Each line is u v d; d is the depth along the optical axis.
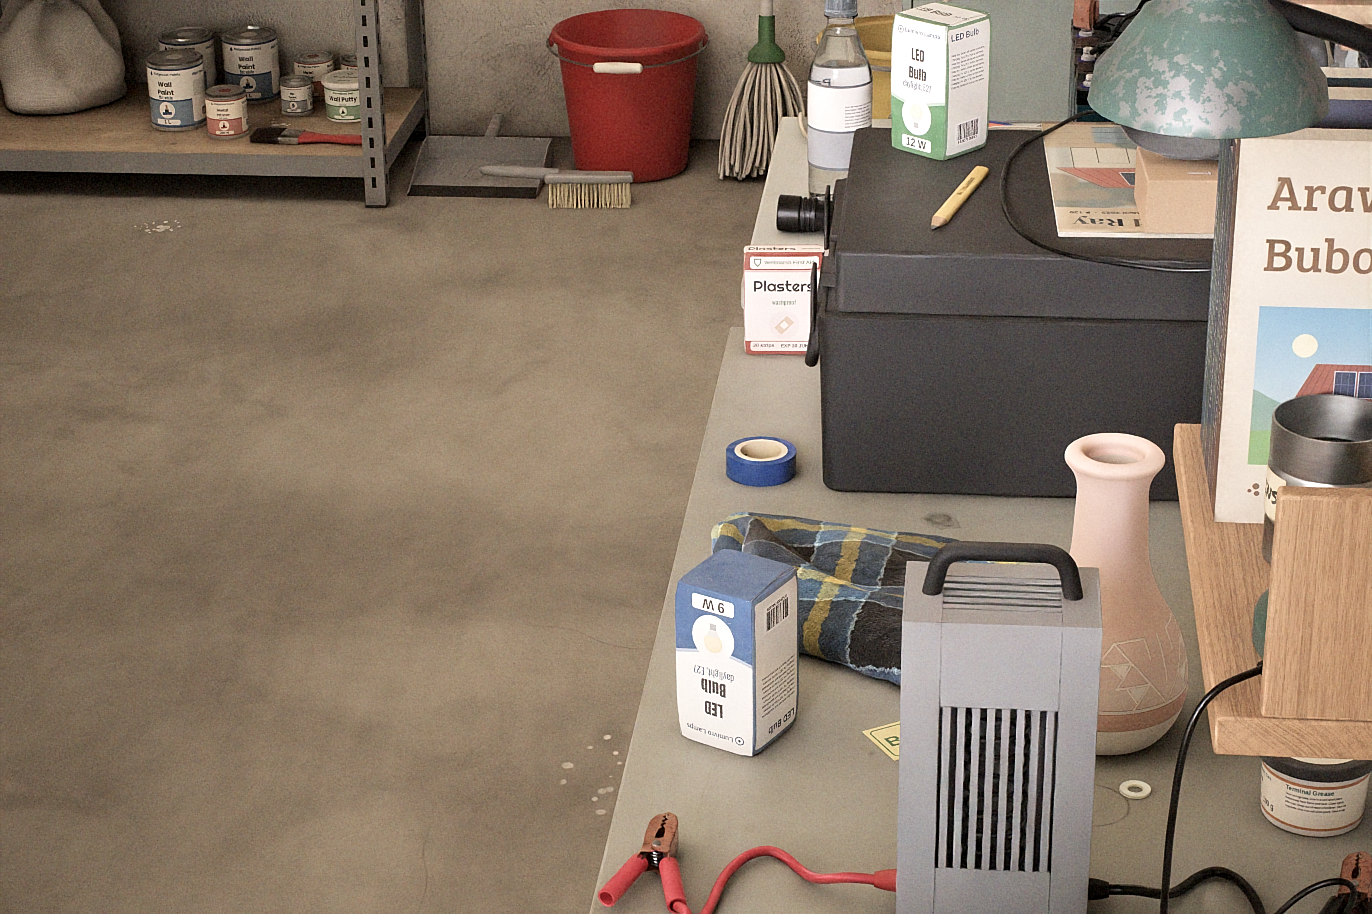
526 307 4.636
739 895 1.671
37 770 3.279
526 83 5.442
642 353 4.445
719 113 5.428
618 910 1.658
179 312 4.637
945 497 2.179
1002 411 2.143
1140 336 2.104
